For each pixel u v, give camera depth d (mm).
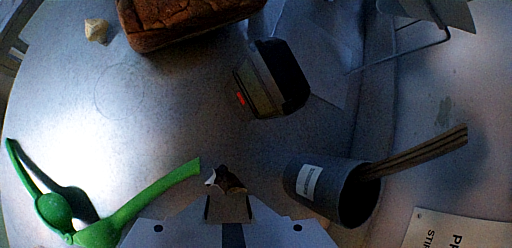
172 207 179
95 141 144
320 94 274
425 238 135
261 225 104
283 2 265
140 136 171
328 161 187
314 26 283
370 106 289
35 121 97
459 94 154
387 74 270
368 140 270
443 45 184
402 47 267
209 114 207
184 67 197
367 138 273
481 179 100
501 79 91
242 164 219
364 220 158
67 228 89
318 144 271
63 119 123
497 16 80
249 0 143
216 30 215
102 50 149
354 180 161
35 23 409
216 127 209
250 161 224
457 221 108
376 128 262
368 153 261
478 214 88
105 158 149
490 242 56
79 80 135
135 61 170
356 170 161
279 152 242
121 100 162
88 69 141
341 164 167
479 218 85
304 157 230
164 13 111
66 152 123
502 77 89
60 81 120
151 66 179
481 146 112
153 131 178
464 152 132
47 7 453
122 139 161
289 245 86
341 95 295
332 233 256
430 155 101
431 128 187
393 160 129
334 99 287
